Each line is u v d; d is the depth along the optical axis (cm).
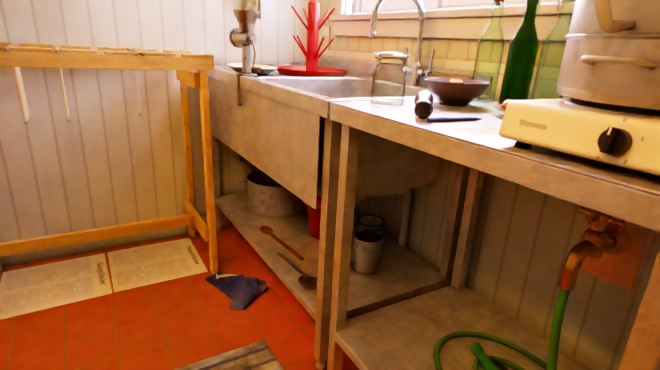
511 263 138.9
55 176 188.3
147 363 137.1
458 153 71.6
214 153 216.2
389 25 173.6
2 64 132.4
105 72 185.7
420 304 141.5
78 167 191.8
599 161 59.9
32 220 189.1
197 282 182.9
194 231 221.9
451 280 153.9
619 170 55.7
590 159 60.7
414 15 158.6
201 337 149.9
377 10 140.0
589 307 118.7
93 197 198.8
